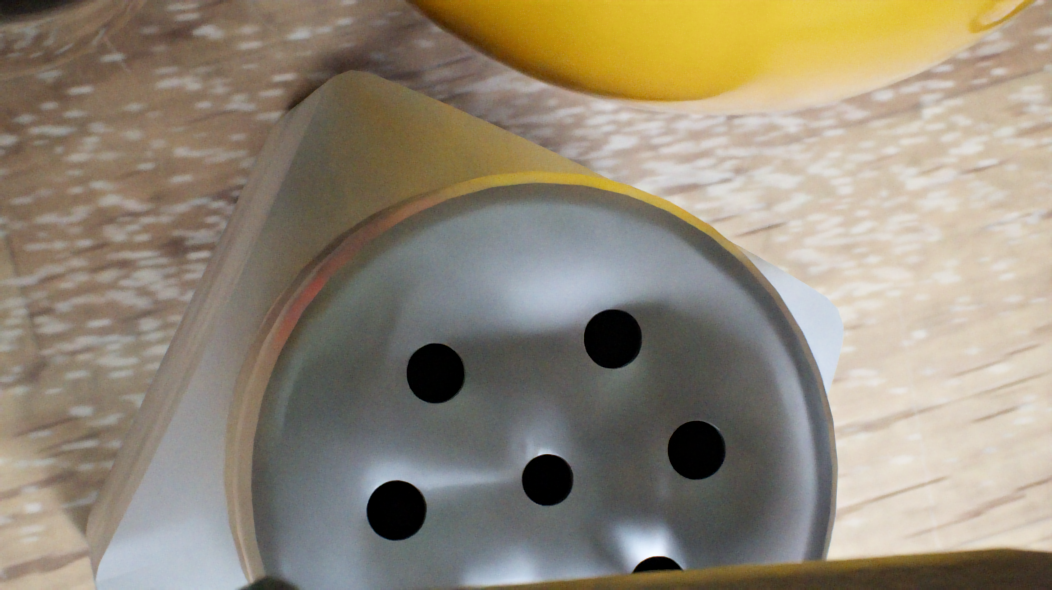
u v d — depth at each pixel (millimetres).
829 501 207
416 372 297
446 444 202
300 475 201
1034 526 308
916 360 306
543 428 203
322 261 207
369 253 202
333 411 201
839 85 254
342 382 201
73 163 293
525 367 203
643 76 251
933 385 306
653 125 302
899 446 305
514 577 203
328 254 216
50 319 293
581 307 203
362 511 201
